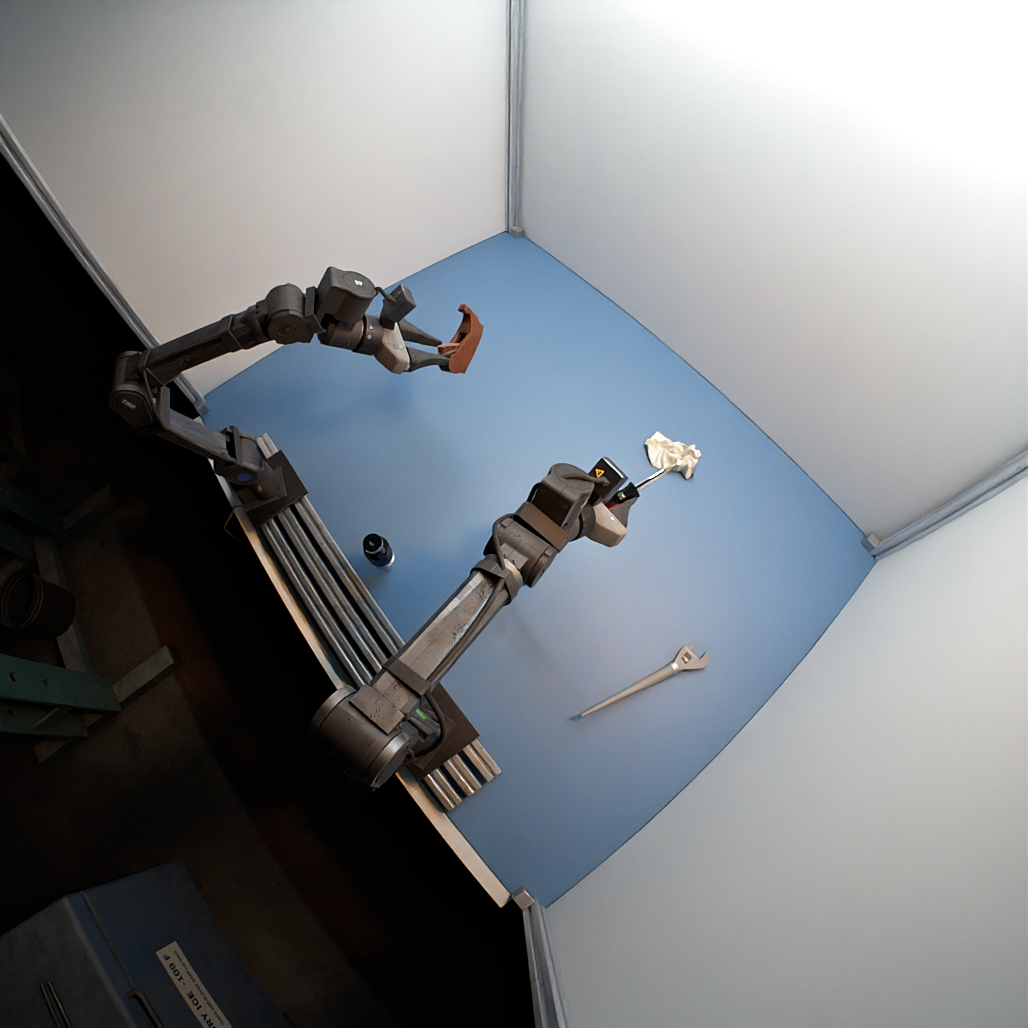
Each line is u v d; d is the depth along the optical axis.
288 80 0.708
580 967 0.470
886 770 0.395
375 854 1.384
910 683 0.486
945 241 0.528
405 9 0.712
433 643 0.480
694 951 0.369
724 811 0.603
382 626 0.896
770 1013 0.238
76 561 1.785
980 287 0.520
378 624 0.893
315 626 0.924
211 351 0.618
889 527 0.922
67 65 0.449
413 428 1.104
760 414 1.084
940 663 0.460
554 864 0.743
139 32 0.483
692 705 0.857
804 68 0.526
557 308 1.265
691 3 0.573
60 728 1.305
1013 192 0.405
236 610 1.719
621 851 0.733
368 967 1.218
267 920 1.266
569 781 0.805
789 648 0.896
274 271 1.032
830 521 1.011
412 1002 1.170
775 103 0.603
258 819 1.412
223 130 0.709
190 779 1.453
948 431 0.694
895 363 0.721
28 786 1.374
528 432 1.100
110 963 0.748
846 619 0.857
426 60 0.833
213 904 1.273
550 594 0.948
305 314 0.617
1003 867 0.194
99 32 0.444
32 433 2.080
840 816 0.395
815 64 0.509
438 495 1.035
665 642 0.907
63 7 0.382
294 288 0.633
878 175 0.552
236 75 0.642
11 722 1.102
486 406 1.129
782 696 0.811
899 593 0.727
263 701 1.584
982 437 0.639
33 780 1.387
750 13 0.521
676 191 0.885
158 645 1.651
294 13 0.609
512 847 0.756
